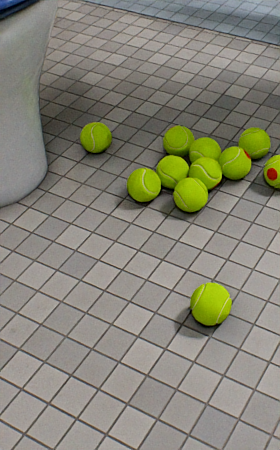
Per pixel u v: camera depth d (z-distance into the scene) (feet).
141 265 3.790
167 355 3.310
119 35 6.000
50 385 3.195
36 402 3.125
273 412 3.052
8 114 3.780
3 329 3.463
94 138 4.490
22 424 3.039
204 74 5.425
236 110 5.001
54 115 5.015
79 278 3.726
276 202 4.179
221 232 3.982
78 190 4.323
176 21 6.167
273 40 5.827
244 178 4.372
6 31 3.255
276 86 5.255
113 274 3.742
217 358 3.288
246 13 6.257
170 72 5.465
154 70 5.497
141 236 3.974
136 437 2.974
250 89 5.230
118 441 2.966
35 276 3.747
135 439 2.967
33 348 3.365
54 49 5.832
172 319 3.485
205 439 2.958
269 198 4.215
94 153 4.630
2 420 3.059
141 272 3.748
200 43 5.840
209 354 3.308
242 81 5.324
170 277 3.713
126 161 4.549
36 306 3.577
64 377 3.227
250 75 5.393
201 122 4.890
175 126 4.504
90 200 4.242
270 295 3.596
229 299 3.390
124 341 3.383
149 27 6.108
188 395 3.136
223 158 4.260
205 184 4.168
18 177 4.140
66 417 3.061
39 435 2.995
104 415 3.063
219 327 3.435
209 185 4.180
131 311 3.533
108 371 3.247
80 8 6.463
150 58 5.656
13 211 4.180
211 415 3.048
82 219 4.105
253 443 2.937
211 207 4.159
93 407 3.097
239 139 4.479
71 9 6.451
